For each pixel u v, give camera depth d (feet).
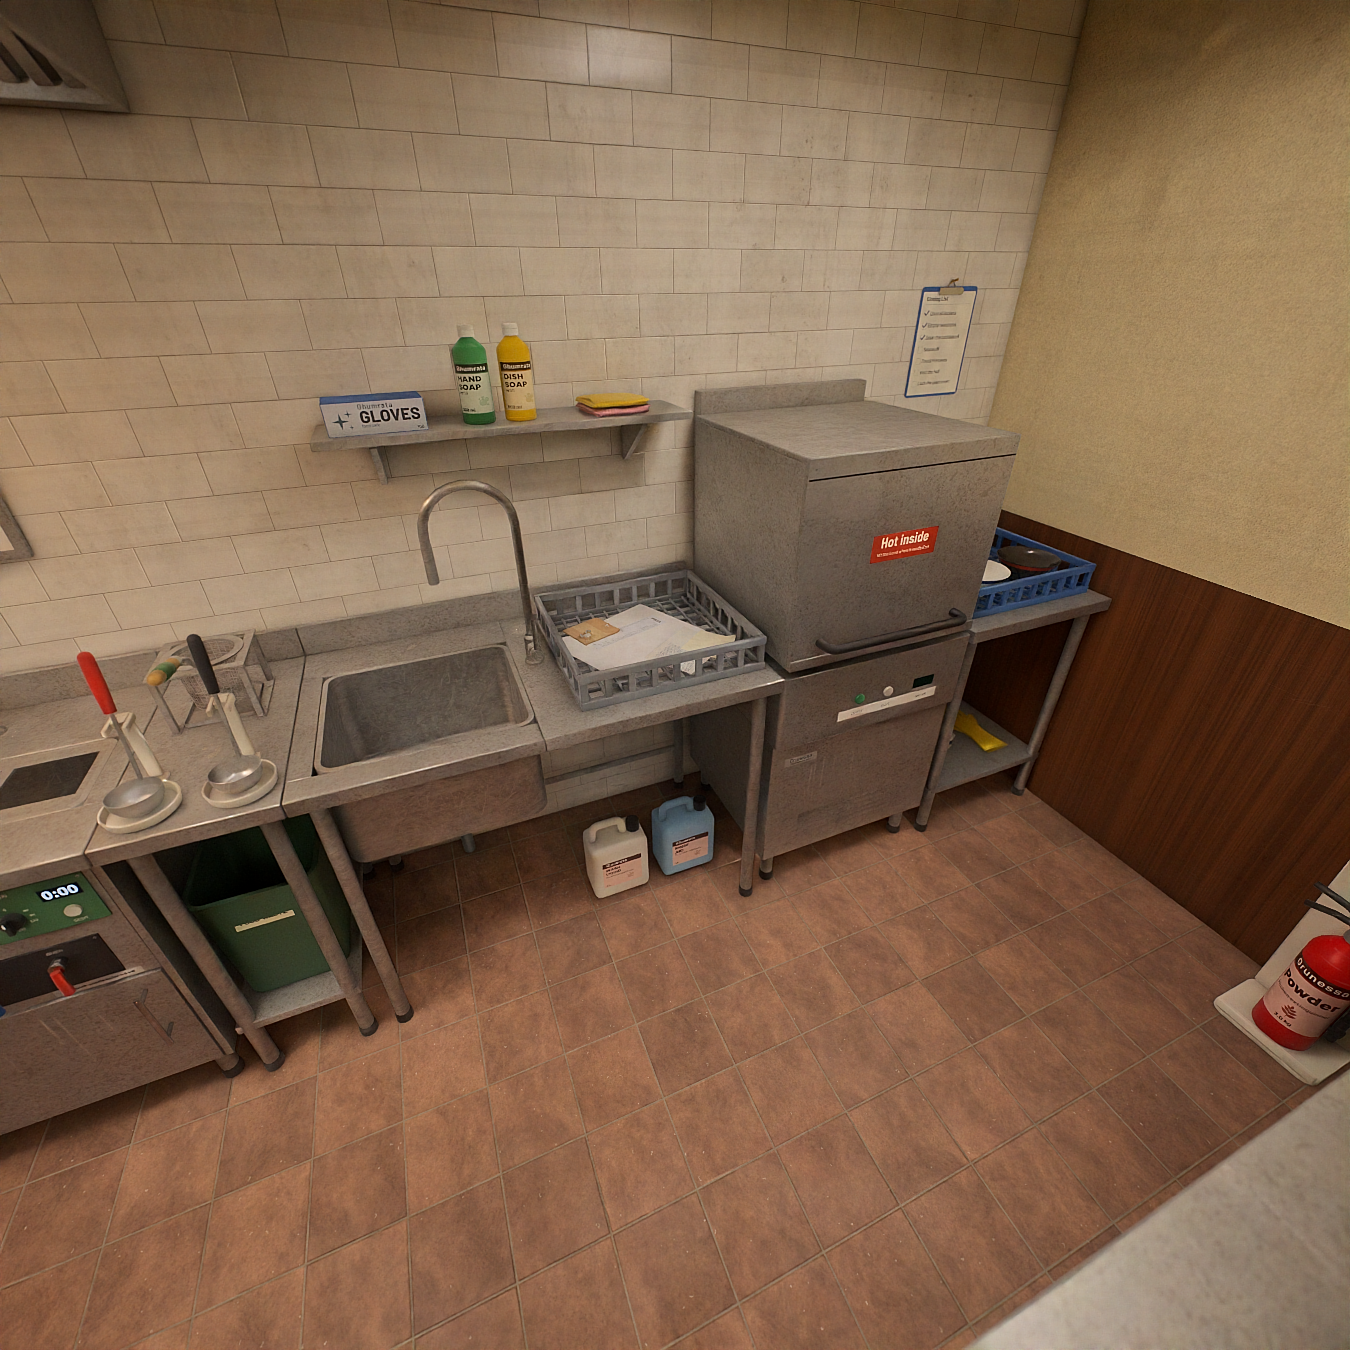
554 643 5.629
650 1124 4.940
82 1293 4.137
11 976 3.983
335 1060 5.373
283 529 5.214
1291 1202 2.263
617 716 4.865
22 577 4.702
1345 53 4.314
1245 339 5.137
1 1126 4.498
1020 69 5.710
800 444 4.782
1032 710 7.828
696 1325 3.982
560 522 6.101
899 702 6.088
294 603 5.525
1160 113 5.343
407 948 6.280
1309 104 4.523
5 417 4.250
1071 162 6.073
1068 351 6.482
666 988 5.896
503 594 6.164
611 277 5.248
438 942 6.334
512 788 5.027
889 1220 4.419
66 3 3.158
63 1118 5.016
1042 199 6.400
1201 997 5.772
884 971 6.020
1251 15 4.703
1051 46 5.717
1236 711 5.763
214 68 3.860
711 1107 5.038
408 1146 4.829
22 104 3.613
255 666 5.566
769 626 5.453
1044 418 6.876
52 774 4.628
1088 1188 4.564
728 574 5.990
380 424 4.589
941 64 5.434
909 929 6.409
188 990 4.567
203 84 3.874
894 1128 4.900
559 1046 5.455
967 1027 5.560
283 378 4.729
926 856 7.224
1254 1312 2.023
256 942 4.895
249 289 4.413
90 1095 4.667
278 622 5.550
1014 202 6.312
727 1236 4.353
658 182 5.049
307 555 5.379
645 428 5.426
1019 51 5.631
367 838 4.726
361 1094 5.144
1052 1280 4.146
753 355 6.038
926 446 4.730
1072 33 5.733
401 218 4.544
